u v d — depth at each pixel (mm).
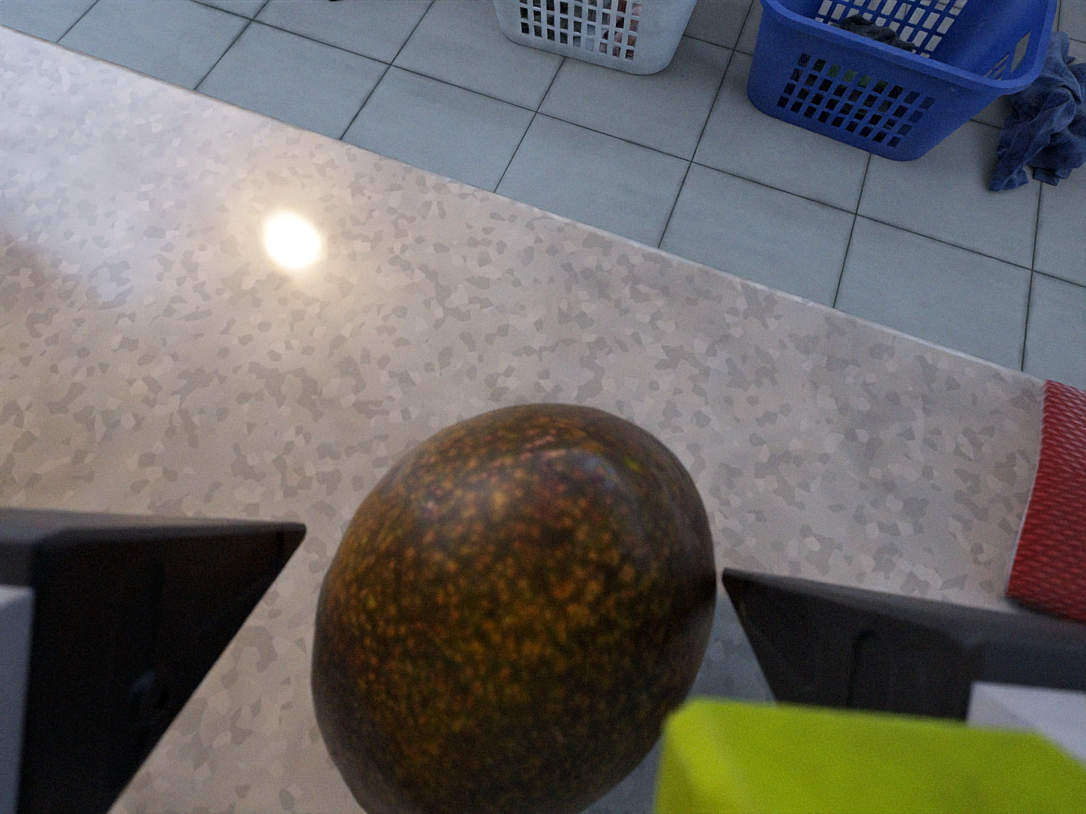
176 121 203
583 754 81
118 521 63
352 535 97
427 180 197
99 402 166
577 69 1441
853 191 1329
